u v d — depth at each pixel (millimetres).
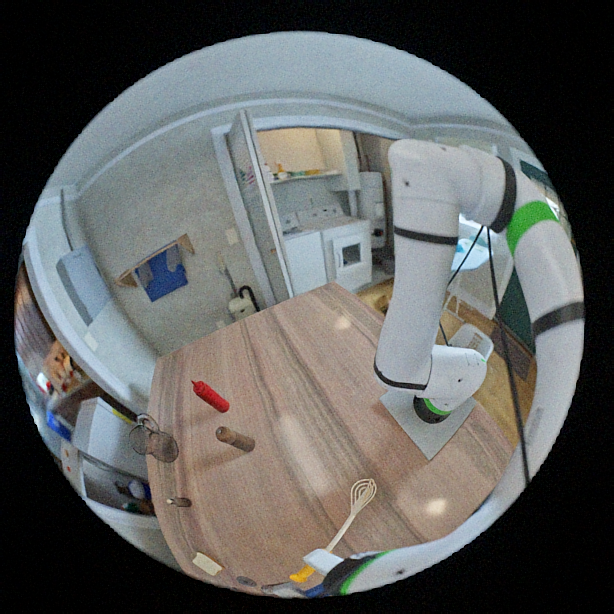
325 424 478
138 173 587
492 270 137
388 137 1077
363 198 1936
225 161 854
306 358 701
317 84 478
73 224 348
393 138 1091
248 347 813
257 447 447
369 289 2259
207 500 281
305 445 435
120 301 1015
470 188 97
